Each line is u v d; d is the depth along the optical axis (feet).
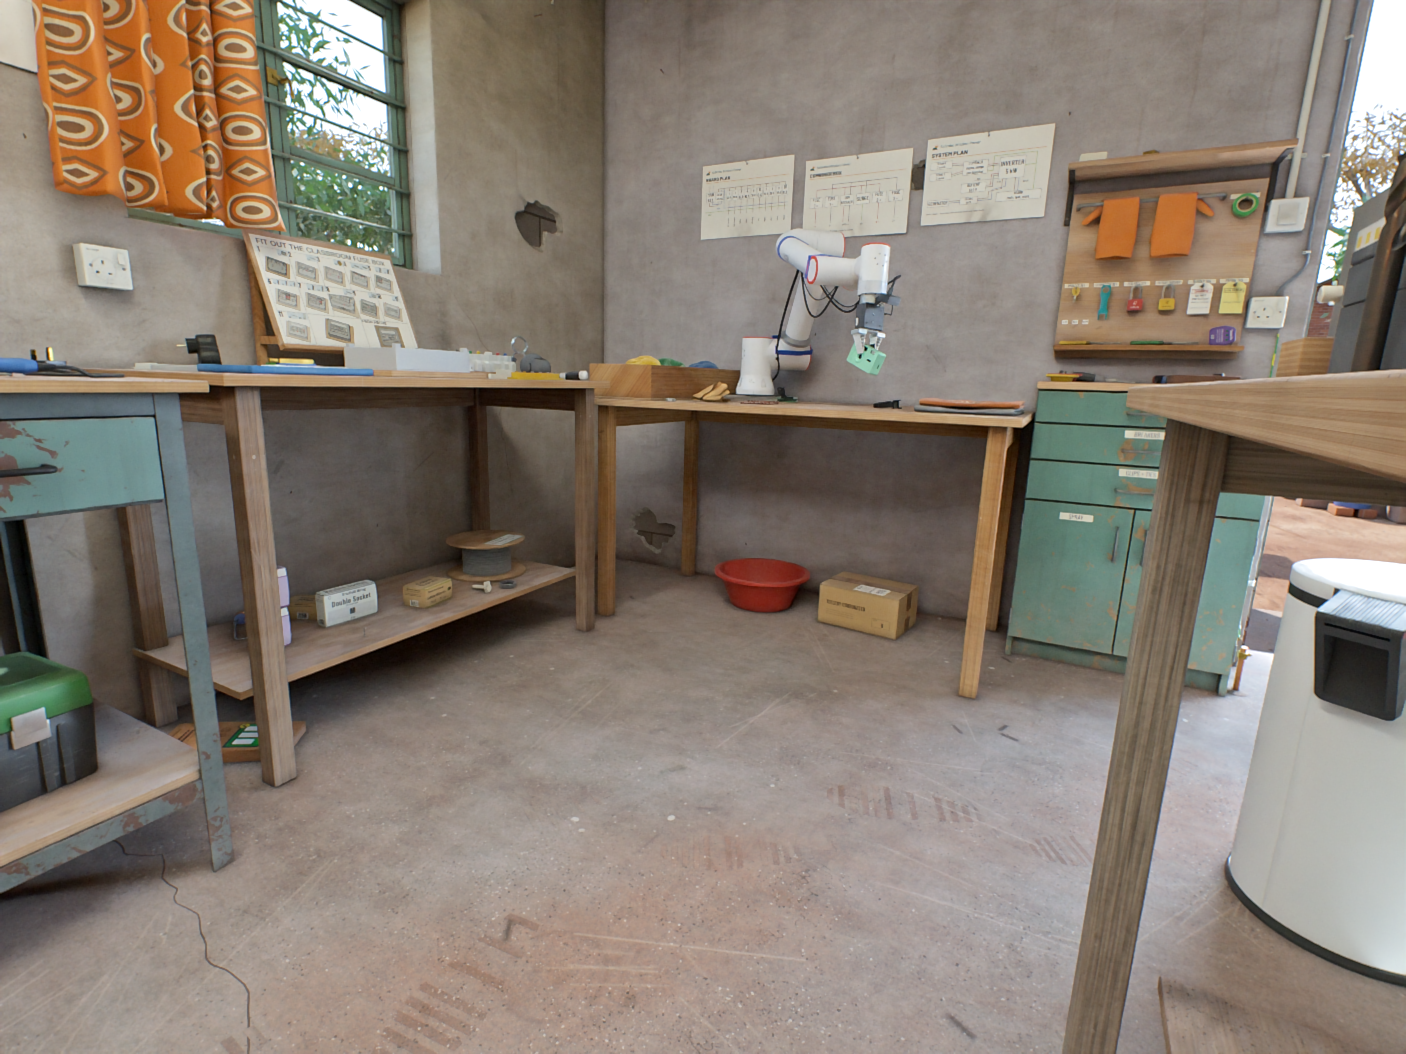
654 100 9.459
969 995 3.292
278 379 4.314
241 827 4.342
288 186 6.565
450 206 7.695
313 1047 2.947
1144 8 6.824
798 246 7.050
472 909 3.730
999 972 3.427
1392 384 0.456
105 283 4.950
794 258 7.022
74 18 4.525
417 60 7.352
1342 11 6.178
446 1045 2.972
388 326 6.710
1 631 4.782
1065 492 6.931
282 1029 3.023
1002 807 4.777
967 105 7.693
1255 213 6.629
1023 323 7.778
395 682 6.423
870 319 6.287
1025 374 7.853
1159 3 6.765
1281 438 0.672
